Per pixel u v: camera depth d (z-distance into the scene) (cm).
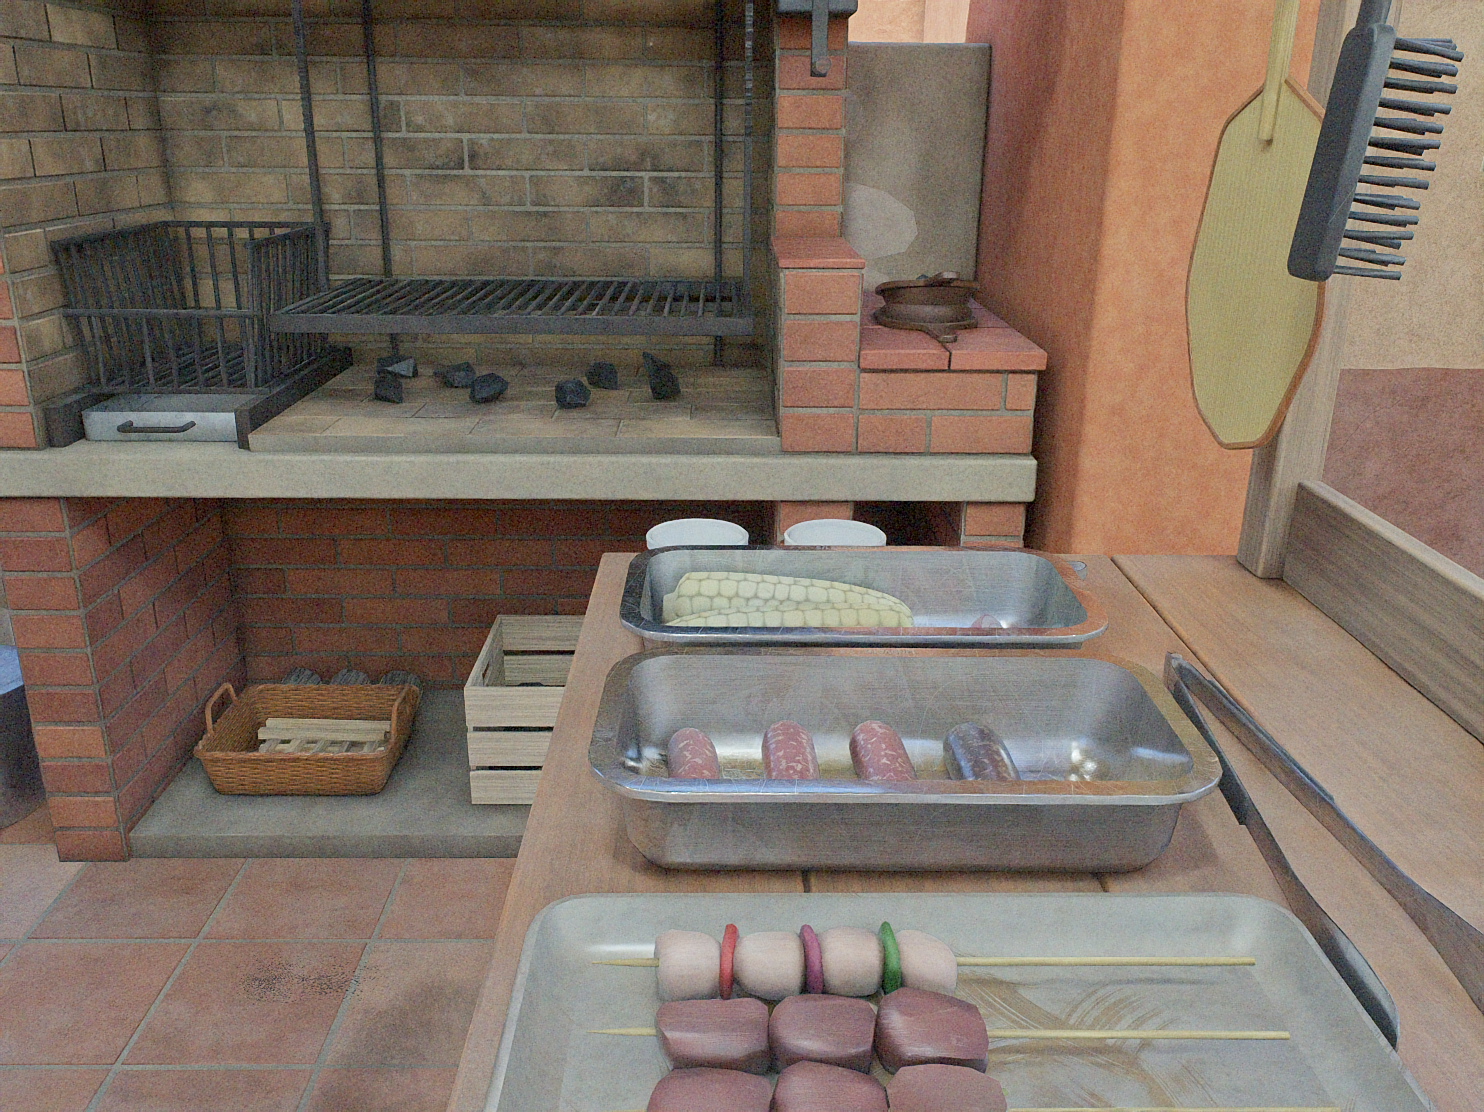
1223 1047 52.6
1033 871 64.2
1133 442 182.0
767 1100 46.9
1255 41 164.1
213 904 207.4
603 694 69.8
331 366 235.6
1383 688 86.7
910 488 195.8
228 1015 181.9
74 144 203.1
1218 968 57.5
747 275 220.9
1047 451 201.4
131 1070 171.4
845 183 251.6
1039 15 207.7
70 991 186.6
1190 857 66.4
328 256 236.4
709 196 240.4
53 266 197.5
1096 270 175.5
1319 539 100.4
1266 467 105.5
